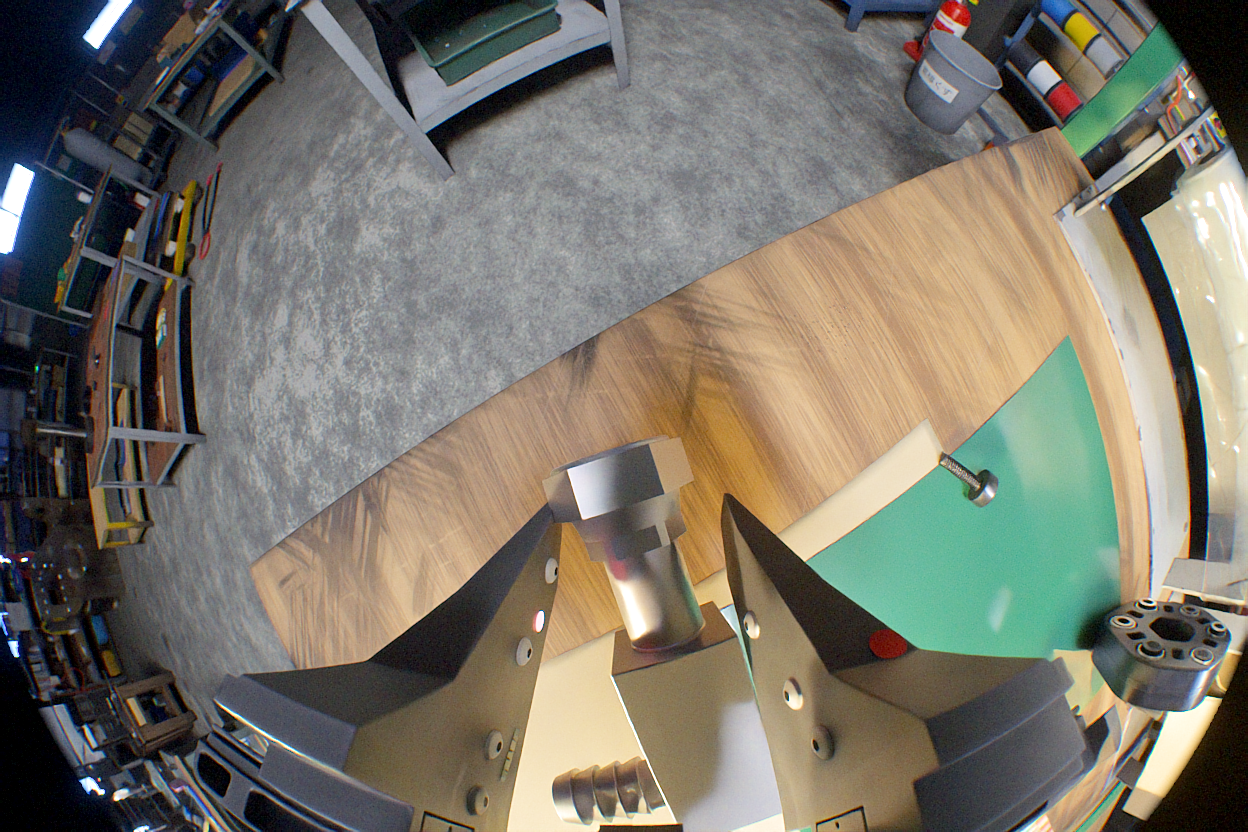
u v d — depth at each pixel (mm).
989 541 146
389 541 175
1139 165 65
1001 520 146
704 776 72
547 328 1024
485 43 773
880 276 164
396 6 988
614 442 169
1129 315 136
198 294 1252
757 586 74
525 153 1089
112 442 1352
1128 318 136
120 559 1266
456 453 175
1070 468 141
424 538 173
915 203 166
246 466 1103
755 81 1047
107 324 649
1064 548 137
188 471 1156
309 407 1085
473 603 65
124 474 1119
